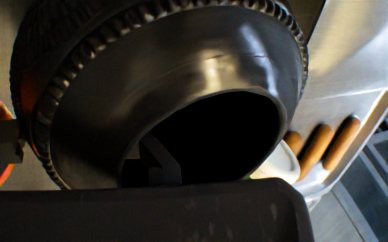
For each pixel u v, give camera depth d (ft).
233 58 0.499
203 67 0.486
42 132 0.526
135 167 0.902
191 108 0.984
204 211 0.465
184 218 0.458
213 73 0.492
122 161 0.528
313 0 0.819
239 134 0.894
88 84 0.479
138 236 0.440
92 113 0.491
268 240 0.444
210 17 0.482
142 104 0.484
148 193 0.478
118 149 0.514
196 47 0.478
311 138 1.670
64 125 0.512
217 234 0.448
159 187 0.487
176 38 0.471
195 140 0.955
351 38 0.847
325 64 0.882
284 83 0.573
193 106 0.983
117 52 0.467
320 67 0.889
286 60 0.568
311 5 0.830
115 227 0.445
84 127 0.504
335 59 0.884
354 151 1.916
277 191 0.485
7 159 0.576
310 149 1.647
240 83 0.513
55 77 0.480
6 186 1.080
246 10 0.509
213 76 0.493
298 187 2.046
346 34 0.827
